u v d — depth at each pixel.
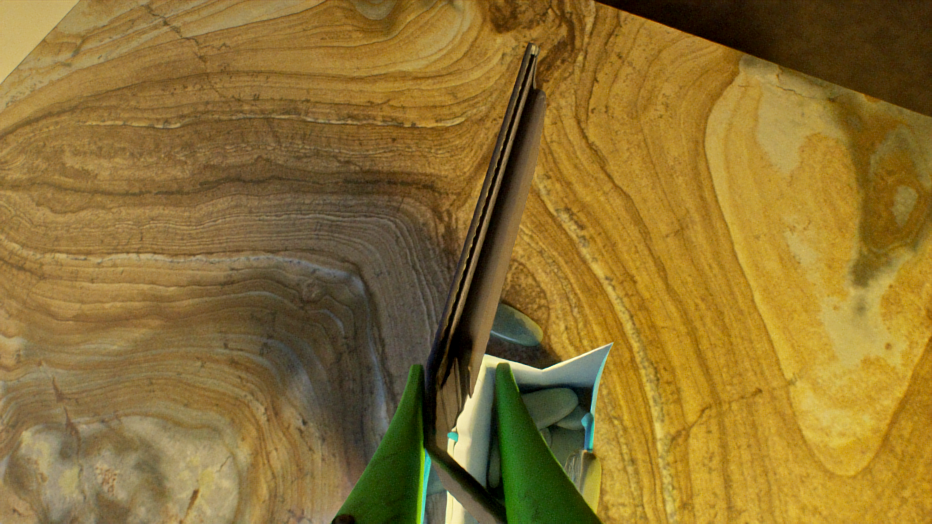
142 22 0.828
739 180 0.624
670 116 0.662
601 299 0.597
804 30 1.666
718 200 0.619
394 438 0.117
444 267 0.633
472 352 0.155
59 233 0.716
